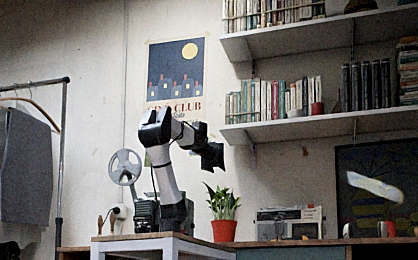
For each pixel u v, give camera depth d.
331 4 2.075
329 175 2.005
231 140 2.062
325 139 2.025
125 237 1.254
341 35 1.939
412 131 1.923
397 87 1.957
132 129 2.310
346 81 1.834
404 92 1.809
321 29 1.898
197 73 2.235
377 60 1.807
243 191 2.111
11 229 2.116
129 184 2.036
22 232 2.213
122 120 2.319
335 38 1.962
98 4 2.443
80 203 2.357
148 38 2.334
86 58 2.432
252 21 1.964
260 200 2.083
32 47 2.543
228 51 2.072
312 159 2.033
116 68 2.372
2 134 2.085
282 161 2.071
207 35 2.239
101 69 2.398
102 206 2.318
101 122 2.367
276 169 2.076
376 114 1.761
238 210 2.109
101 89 2.386
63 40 2.487
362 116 1.781
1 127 2.085
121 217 2.245
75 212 2.360
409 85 1.802
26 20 2.573
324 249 1.615
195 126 1.647
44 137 2.220
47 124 2.249
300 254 1.637
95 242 1.299
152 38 2.328
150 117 1.395
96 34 2.428
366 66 1.817
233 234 1.833
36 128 2.174
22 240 2.210
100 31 2.423
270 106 1.967
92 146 2.369
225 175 2.144
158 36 2.319
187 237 1.263
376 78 1.801
